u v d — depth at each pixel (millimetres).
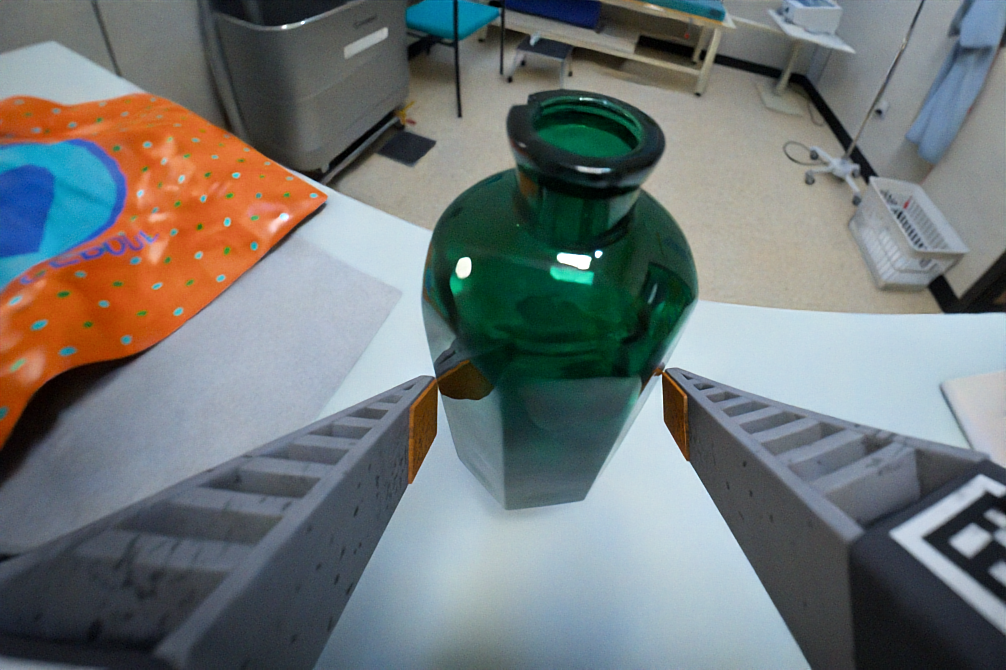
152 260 131
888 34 2115
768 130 2335
